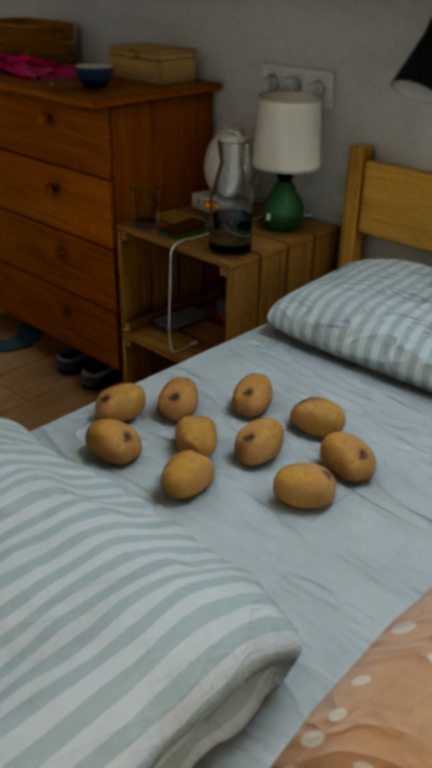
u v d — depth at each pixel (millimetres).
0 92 2080
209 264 2142
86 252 2067
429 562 989
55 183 2053
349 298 1461
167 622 705
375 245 1878
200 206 1955
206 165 1936
